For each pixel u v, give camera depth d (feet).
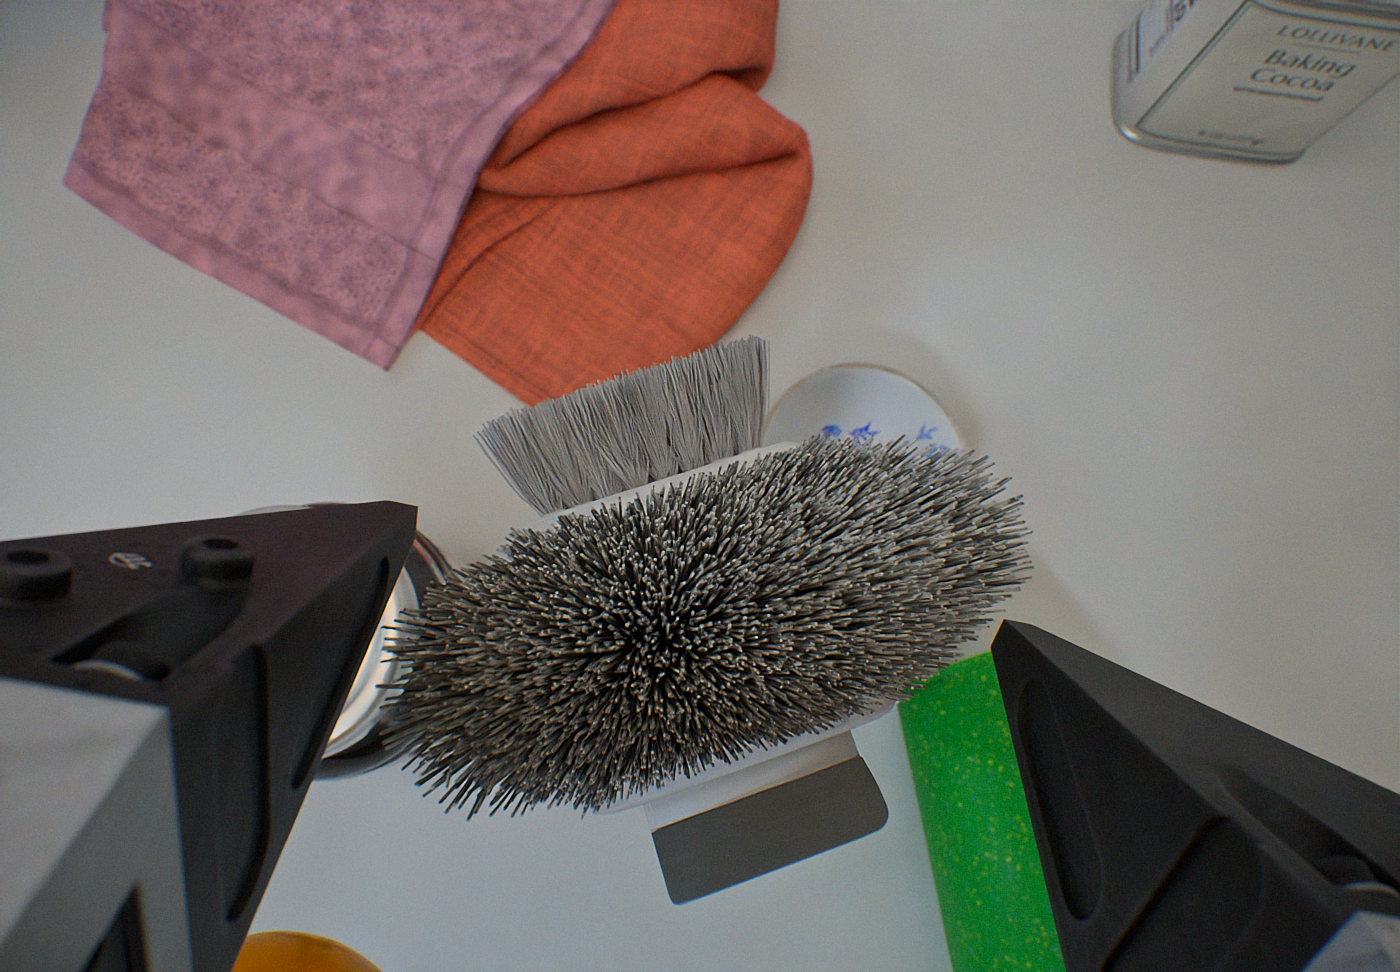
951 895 0.928
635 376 0.479
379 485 1.136
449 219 1.133
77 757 0.175
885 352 1.205
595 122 1.180
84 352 1.155
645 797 0.435
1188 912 0.267
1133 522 1.172
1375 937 0.203
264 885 0.283
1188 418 1.206
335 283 1.170
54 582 0.234
